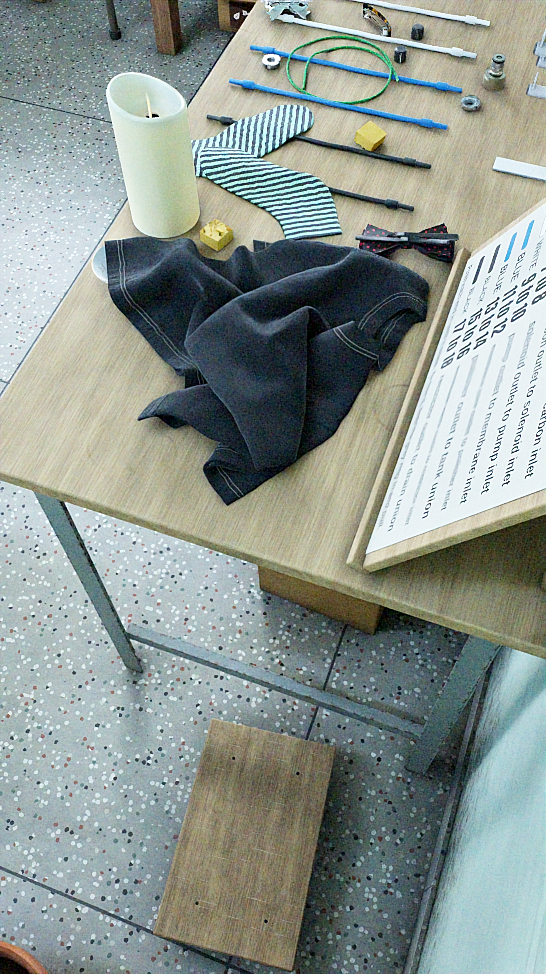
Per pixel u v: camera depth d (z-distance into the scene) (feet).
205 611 5.462
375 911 4.584
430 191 3.718
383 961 4.466
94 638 5.385
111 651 5.340
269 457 2.943
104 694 5.204
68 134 7.820
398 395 3.176
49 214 7.302
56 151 7.706
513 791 3.076
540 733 2.900
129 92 3.281
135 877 4.690
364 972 4.442
